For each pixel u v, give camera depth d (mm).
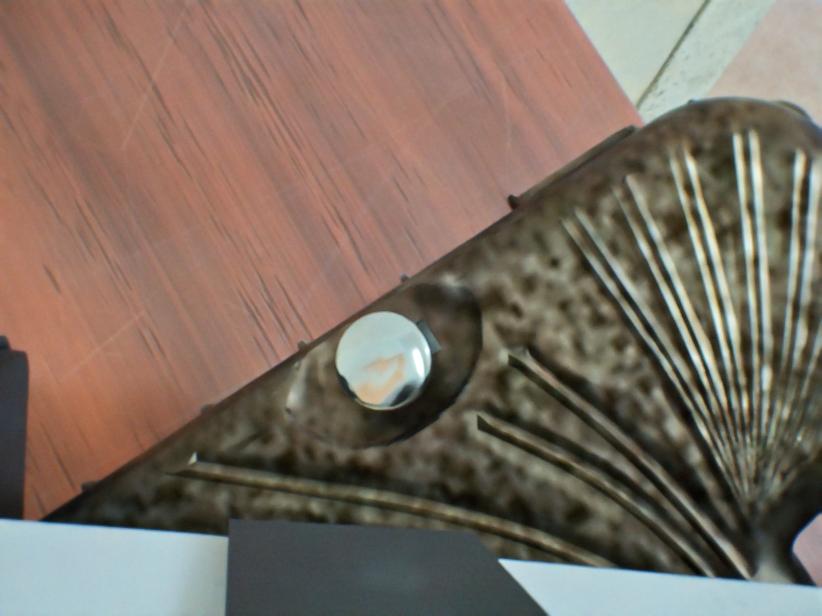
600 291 123
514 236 125
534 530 123
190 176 228
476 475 123
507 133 240
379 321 125
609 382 122
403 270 229
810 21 1231
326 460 125
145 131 229
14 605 62
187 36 236
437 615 60
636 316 122
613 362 122
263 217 228
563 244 124
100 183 225
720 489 120
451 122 239
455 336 126
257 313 223
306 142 233
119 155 227
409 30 243
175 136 230
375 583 65
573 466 122
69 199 224
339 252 228
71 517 129
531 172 238
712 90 1193
